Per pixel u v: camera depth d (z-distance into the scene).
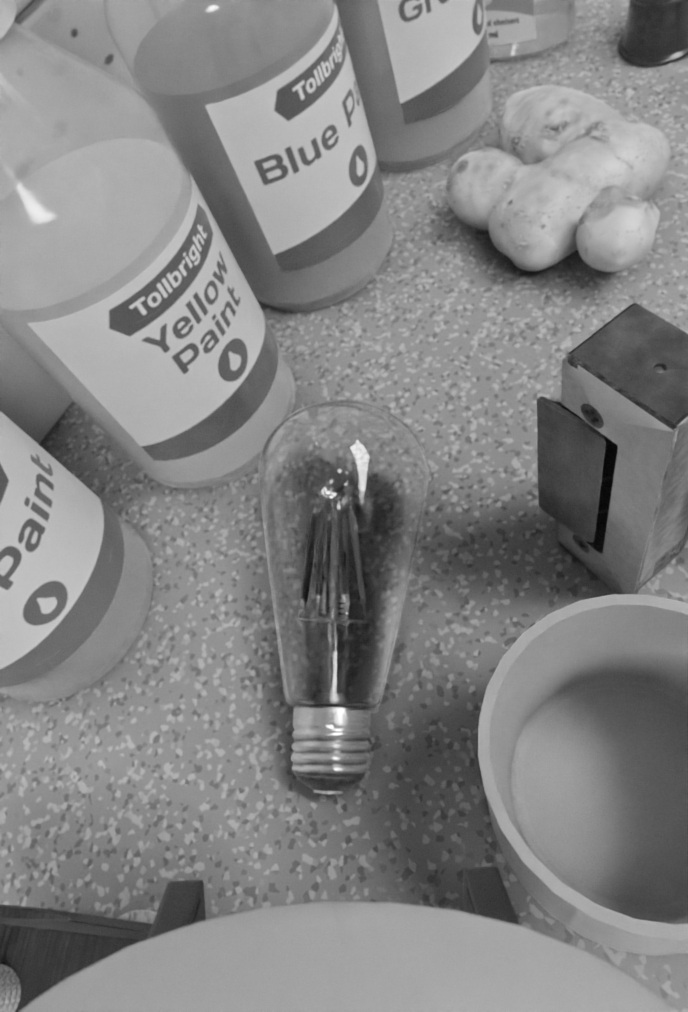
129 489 0.338
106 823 0.262
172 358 0.255
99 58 0.326
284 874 0.237
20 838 0.269
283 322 0.364
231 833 0.248
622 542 0.222
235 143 0.280
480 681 0.250
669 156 0.323
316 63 0.270
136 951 0.059
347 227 0.326
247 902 0.236
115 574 0.274
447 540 0.280
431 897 0.222
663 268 0.315
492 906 0.081
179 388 0.266
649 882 0.204
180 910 0.083
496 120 0.396
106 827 0.262
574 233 0.311
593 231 0.292
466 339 0.326
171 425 0.280
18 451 0.232
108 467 0.349
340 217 0.320
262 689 0.271
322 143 0.291
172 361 0.256
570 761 0.225
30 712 0.294
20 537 0.228
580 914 0.201
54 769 0.279
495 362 0.315
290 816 0.246
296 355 0.350
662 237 0.323
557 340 0.312
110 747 0.277
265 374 0.298
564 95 0.331
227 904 0.237
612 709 0.229
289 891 0.234
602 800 0.218
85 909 0.249
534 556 0.267
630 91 0.377
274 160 0.287
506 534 0.274
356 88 0.303
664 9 0.360
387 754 0.247
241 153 0.284
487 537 0.276
